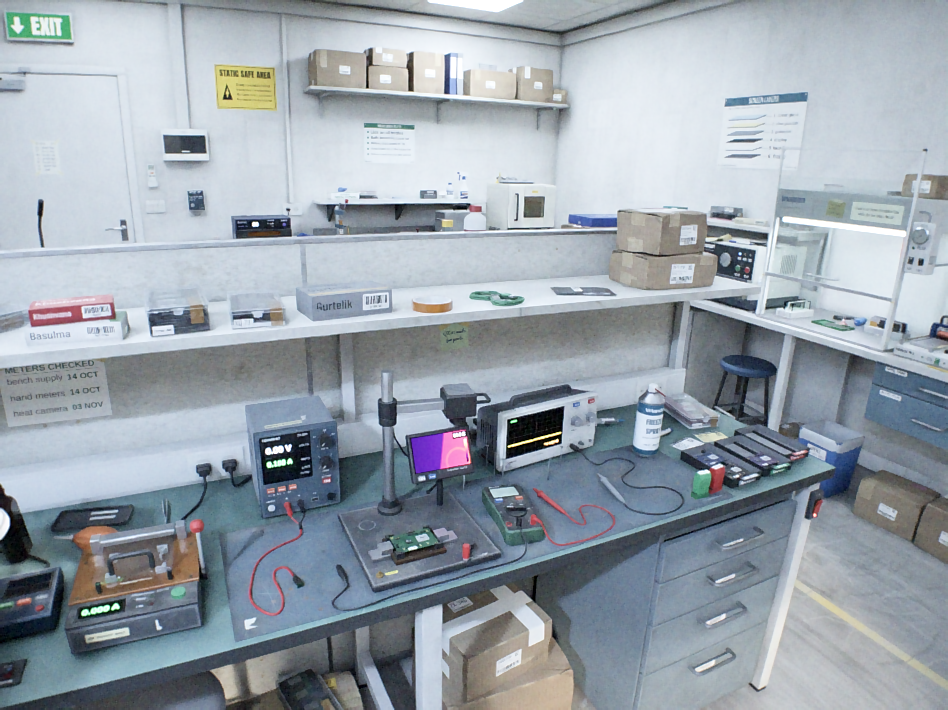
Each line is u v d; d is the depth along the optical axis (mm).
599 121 4789
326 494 1263
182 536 1052
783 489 1412
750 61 3463
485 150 5076
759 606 1577
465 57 4769
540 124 5227
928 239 2215
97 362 1232
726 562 1440
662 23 4046
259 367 1388
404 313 1233
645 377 1868
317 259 1375
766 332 3605
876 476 2660
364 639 1671
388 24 4413
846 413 3188
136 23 3753
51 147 3749
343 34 4326
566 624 1734
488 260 1568
